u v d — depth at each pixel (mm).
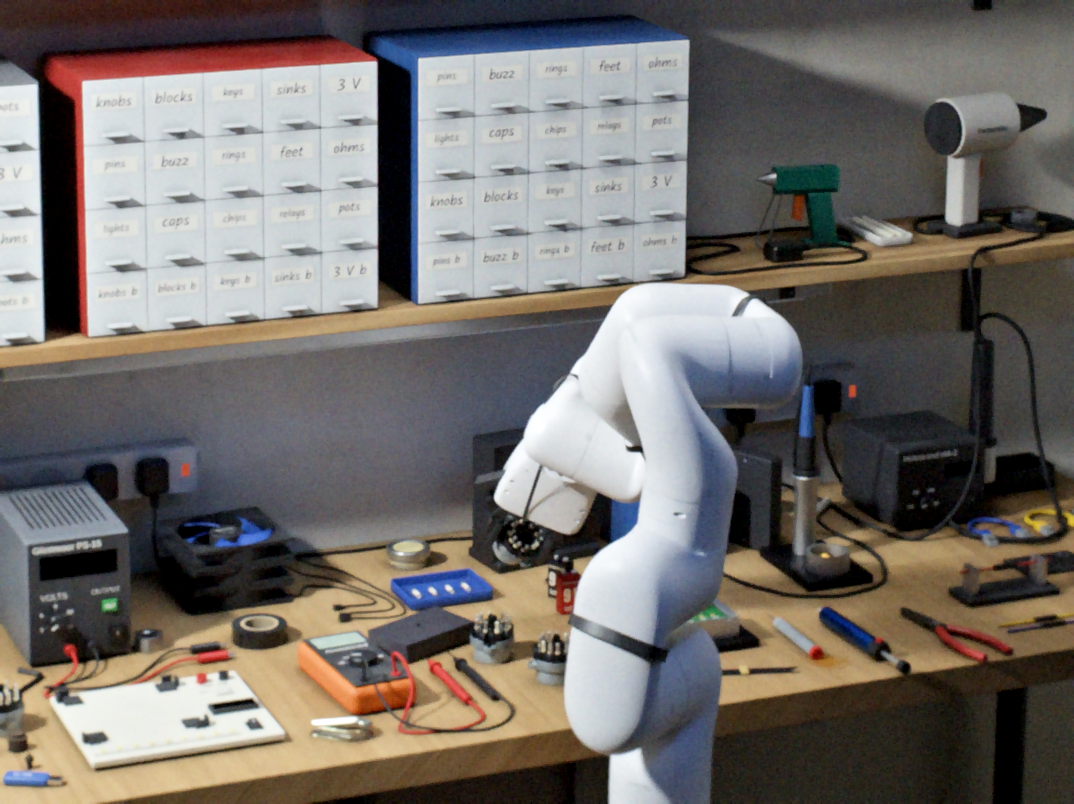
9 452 3473
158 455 3504
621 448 3116
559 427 3114
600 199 3493
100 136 3252
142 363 3321
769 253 3637
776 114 3766
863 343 3879
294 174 3345
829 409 3811
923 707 4024
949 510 3730
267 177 3333
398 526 3679
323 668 3207
